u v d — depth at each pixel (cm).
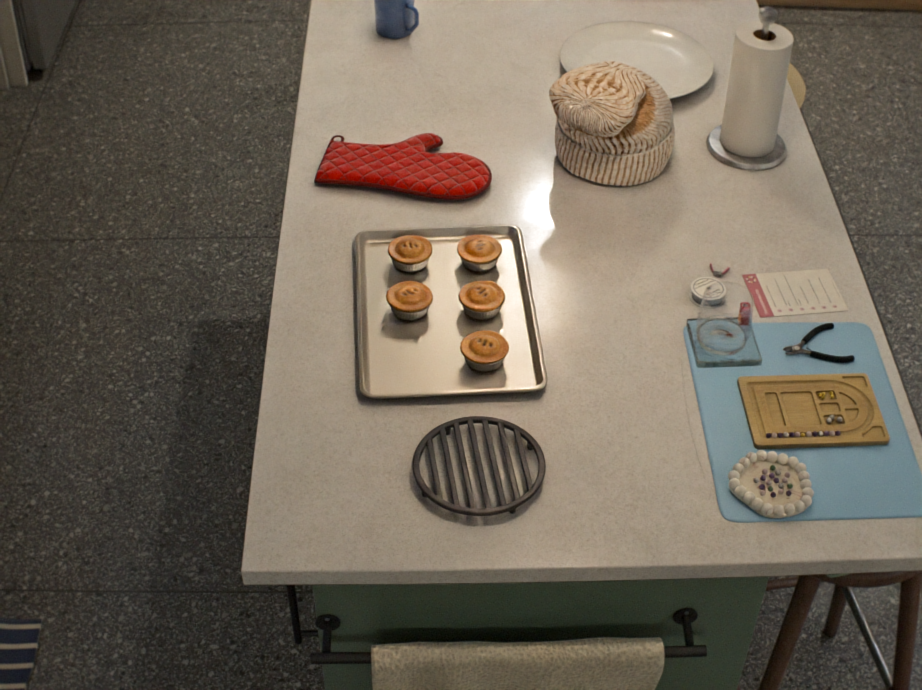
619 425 193.8
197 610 278.8
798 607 215.4
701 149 245.1
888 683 241.3
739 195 234.9
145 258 363.0
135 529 294.3
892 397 198.6
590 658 176.7
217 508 299.3
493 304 207.8
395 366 201.8
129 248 366.1
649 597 179.9
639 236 225.8
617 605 180.8
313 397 196.9
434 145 241.3
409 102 254.7
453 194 230.3
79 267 359.9
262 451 189.0
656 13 282.1
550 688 180.3
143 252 364.9
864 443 190.8
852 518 181.3
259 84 427.8
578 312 211.5
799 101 305.4
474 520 180.5
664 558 176.2
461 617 181.5
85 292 352.4
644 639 178.4
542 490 184.6
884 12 472.7
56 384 327.0
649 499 183.7
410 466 187.4
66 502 299.4
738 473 184.8
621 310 212.1
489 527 179.7
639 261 221.0
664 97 230.8
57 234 370.4
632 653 176.7
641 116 228.4
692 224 228.5
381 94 256.6
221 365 333.0
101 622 275.7
